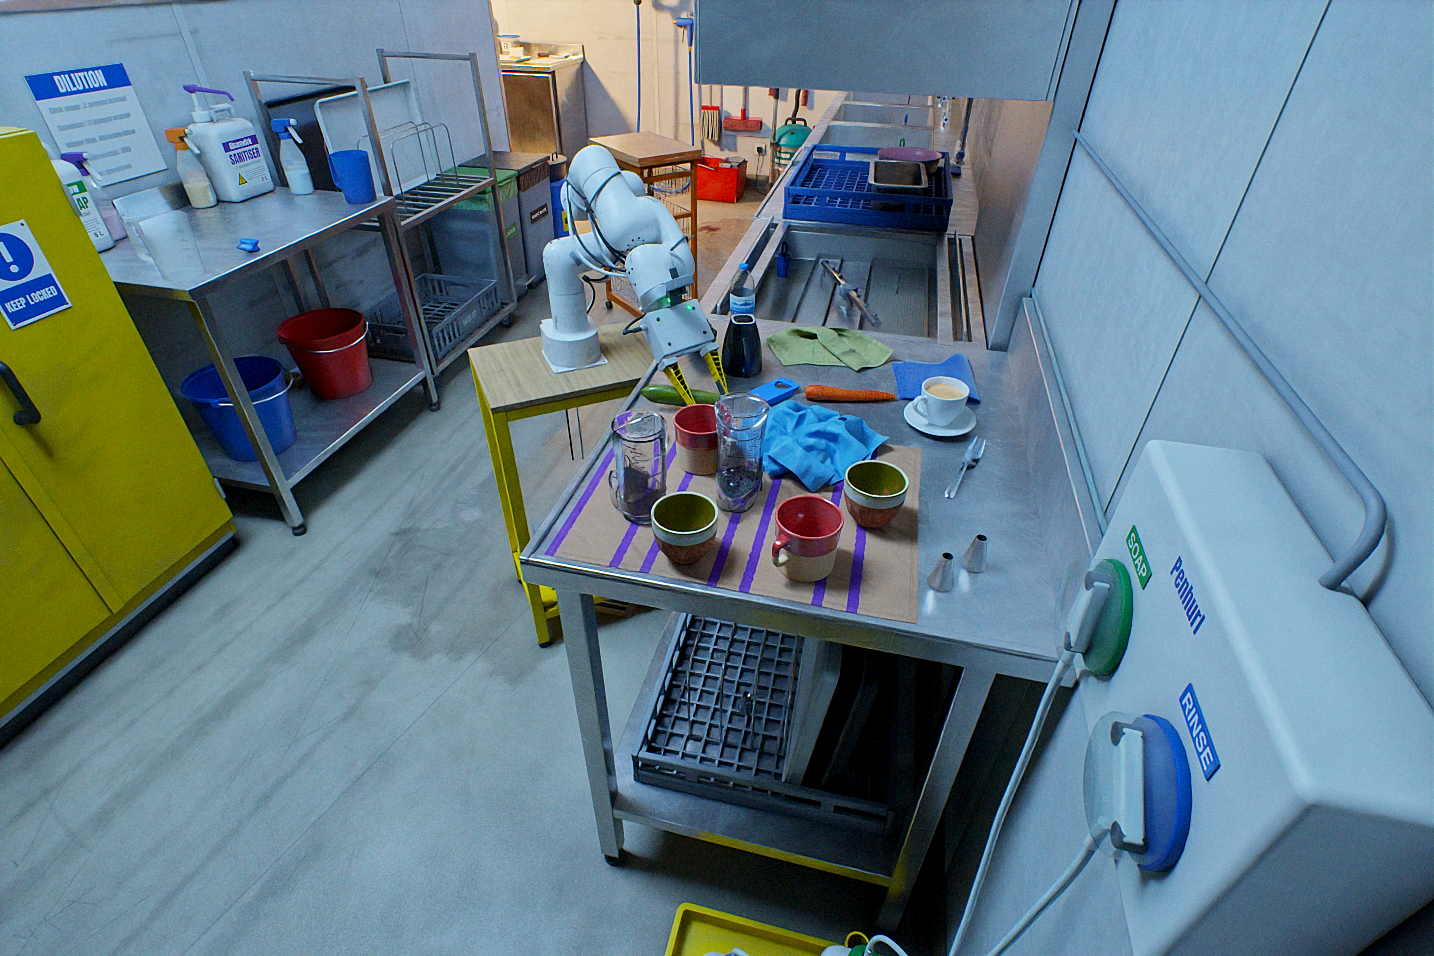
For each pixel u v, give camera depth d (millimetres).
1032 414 1176
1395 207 435
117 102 2141
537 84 5186
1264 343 557
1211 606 412
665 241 1273
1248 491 487
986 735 1240
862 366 1401
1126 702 504
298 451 2389
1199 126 743
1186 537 456
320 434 2474
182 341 2464
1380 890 334
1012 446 1195
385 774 1671
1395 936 355
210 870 1494
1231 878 359
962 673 922
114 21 2104
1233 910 371
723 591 906
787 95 5382
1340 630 386
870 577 939
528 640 2000
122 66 2138
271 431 2311
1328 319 483
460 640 1998
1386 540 401
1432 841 308
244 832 1558
